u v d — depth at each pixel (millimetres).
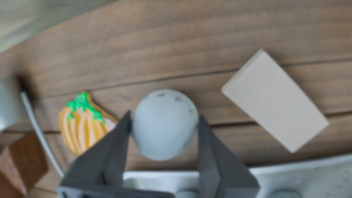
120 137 131
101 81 214
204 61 181
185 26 172
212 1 159
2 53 239
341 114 172
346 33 140
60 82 229
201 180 144
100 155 109
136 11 176
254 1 151
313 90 167
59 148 280
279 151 198
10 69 246
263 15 154
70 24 196
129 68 200
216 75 183
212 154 122
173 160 233
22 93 227
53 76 228
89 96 221
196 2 162
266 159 205
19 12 345
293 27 151
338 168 187
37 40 214
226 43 170
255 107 164
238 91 159
